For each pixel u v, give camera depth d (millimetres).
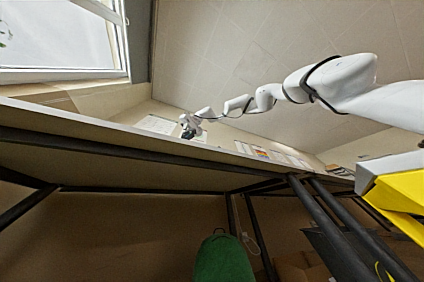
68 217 565
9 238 456
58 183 540
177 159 322
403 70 1900
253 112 591
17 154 293
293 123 2961
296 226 1176
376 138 3473
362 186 139
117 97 1235
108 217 627
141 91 1677
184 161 328
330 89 240
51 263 453
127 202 717
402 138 3069
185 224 759
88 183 563
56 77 731
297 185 504
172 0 1174
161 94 2083
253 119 2764
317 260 709
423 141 569
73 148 224
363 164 83
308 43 1531
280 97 432
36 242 475
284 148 3528
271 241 928
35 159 321
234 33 1413
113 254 535
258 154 2242
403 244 1251
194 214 834
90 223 581
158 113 1808
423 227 175
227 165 404
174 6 1208
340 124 3085
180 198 883
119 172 445
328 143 3984
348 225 467
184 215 800
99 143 257
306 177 655
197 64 1689
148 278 525
